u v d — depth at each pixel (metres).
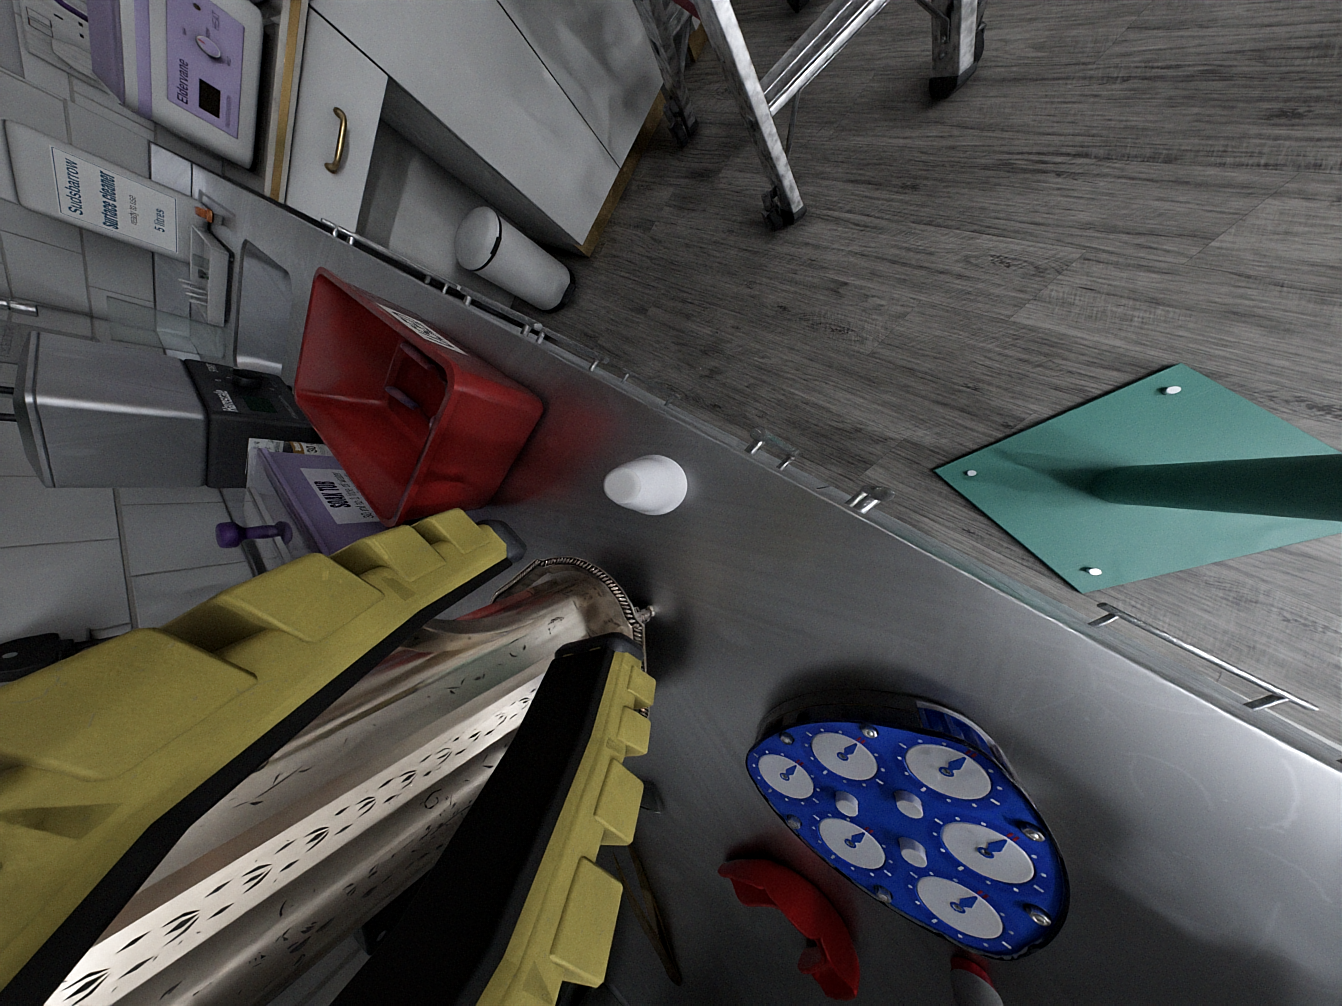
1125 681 0.107
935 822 0.117
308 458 0.354
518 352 0.248
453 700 0.118
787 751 0.142
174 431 0.370
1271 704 0.378
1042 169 0.700
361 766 0.095
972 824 0.112
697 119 1.073
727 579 0.174
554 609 0.164
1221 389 0.598
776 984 0.175
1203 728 0.099
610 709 0.066
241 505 0.591
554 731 0.062
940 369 0.805
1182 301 0.621
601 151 1.057
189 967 0.067
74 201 0.683
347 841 0.087
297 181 0.743
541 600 0.168
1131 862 0.108
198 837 0.074
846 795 0.130
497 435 0.220
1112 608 0.434
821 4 0.881
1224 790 0.098
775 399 1.006
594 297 1.338
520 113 0.882
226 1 0.587
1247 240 0.583
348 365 0.316
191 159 0.850
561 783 0.051
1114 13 0.640
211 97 0.638
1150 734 0.105
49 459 0.329
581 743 0.058
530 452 0.248
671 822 0.203
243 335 0.743
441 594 0.052
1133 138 0.638
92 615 0.381
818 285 0.927
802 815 0.141
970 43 0.668
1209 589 0.627
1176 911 0.104
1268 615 0.596
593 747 0.058
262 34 0.628
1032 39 0.695
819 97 0.897
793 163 0.940
